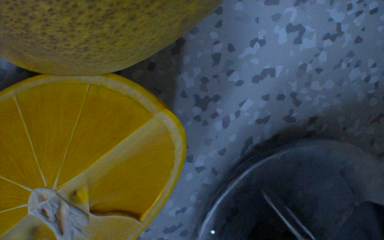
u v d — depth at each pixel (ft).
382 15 0.844
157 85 0.788
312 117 0.865
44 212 0.668
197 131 0.824
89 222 0.712
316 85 0.851
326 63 0.844
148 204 0.751
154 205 0.754
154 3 0.489
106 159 0.666
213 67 0.801
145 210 0.756
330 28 0.829
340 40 0.839
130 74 0.773
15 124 0.688
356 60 0.855
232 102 0.824
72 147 0.669
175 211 0.854
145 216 0.758
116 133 0.666
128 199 0.727
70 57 0.506
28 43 0.492
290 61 0.828
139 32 0.504
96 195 0.691
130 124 0.667
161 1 0.491
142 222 0.762
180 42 0.778
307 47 0.828
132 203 0.736
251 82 0.822
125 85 0.680
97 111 0.677
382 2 0.838
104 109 0.676
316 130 0.874
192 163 0.837
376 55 0.861
